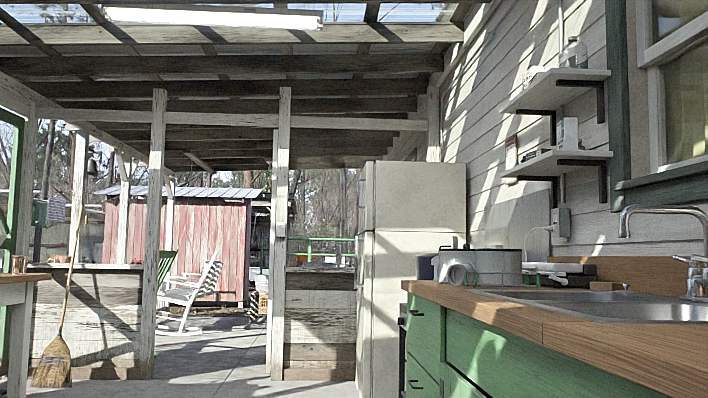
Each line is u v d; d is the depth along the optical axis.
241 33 3.704
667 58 1.743
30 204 4.521
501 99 3.106
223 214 10.645
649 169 1.822
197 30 3.688
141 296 4.507
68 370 4.105
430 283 2.054
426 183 3.676
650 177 1.624
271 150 7.940
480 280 1.932
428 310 1.856
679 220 1.551
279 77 4.946
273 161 4.723
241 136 6.706
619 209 1.834
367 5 3.523
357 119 4.718
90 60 4.237
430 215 3.658
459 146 4.037
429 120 4.730
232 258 10.579
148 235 4.500
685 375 0.523
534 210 2.563
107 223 10.498
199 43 3.691
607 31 1.940
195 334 6.823
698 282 1.306
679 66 1.821
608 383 0.704
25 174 4.485
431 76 4.911
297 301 4.579
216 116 4.648
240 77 4.921
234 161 8.503
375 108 5.589
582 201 2.125
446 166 3.695
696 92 1.719
